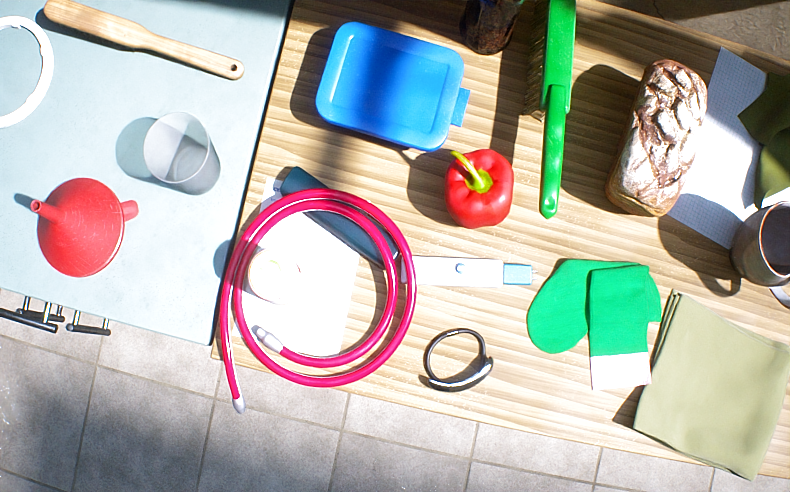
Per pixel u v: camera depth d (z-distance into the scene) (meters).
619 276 0.808
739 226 0.787
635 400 0.805
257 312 0.816
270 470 1.563
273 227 0.816
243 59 0.860
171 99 0.852
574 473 1.567
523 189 0.839
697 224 0.835
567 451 1.574
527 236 0.831
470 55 0.863
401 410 1.585
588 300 0.817
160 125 0.847
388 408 1.586
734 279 0.826
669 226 0.835
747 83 0.862
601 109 0.855
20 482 1.549
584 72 0.861
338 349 0.811
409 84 0.807
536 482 1.564
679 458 0.795
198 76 0.856
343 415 1.584
